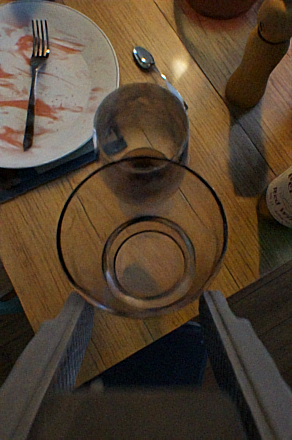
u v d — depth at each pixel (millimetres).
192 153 420
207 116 432
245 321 127
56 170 413
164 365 838
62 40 448
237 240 394
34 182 410
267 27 305
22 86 434
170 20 467
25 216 405
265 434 76
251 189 408
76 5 476
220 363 114
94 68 433
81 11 473
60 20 444
